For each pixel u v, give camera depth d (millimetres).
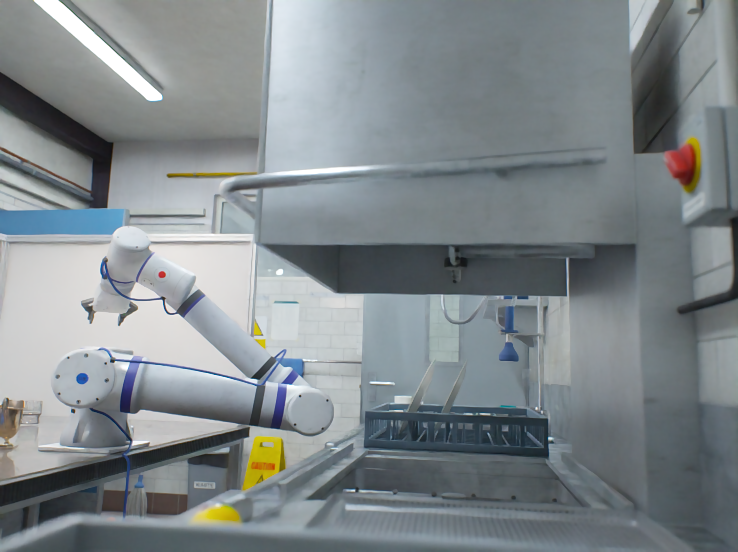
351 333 4739
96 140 5117
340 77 1140
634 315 1043
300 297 4839
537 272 1725
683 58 1070
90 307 1940
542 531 872
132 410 1732
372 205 1093
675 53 1114
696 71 1009
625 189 1037
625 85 1064
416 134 1102
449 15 1129
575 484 1264
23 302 3078
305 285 4849
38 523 3820
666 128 1155
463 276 1752
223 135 5046
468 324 3655
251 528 438
